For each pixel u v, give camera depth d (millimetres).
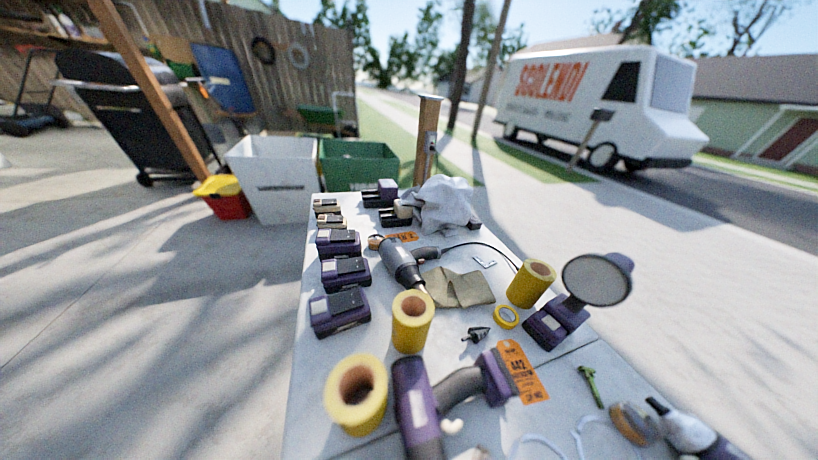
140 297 1186
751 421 1048
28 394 817
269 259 1536
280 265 1502
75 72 1562
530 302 504
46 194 1837
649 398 355
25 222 1542
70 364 907
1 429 738
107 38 2931
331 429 304
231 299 1243
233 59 3276
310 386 343
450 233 738
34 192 1840
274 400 892
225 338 1066
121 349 974
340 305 407
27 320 1024
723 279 2032
